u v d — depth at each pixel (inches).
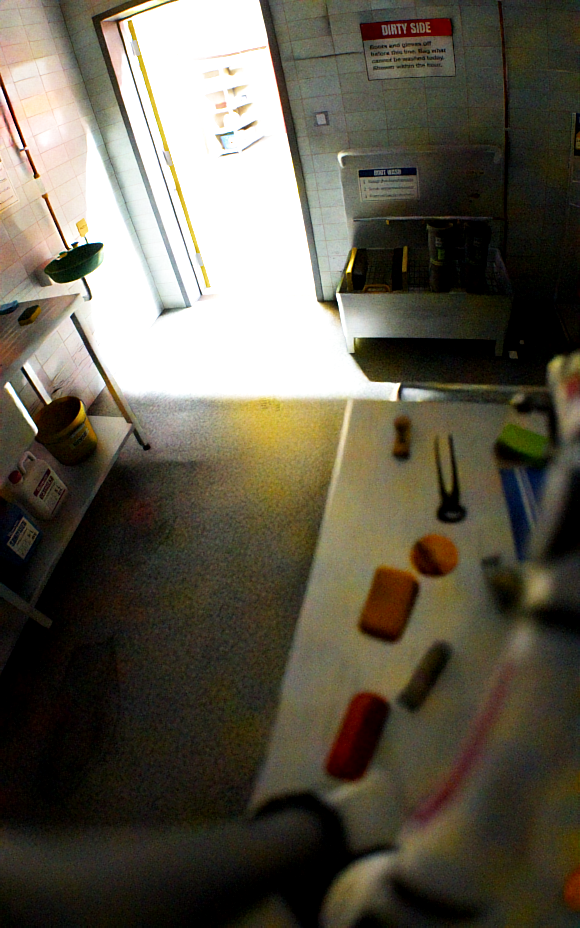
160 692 53.10
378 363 95.05
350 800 11.99
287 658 54.45
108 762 45.98
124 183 105.46
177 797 42.09
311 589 26.09
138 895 2.47
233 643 57.22
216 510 74.84
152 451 88.25
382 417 35.44
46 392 89.68
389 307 87.57
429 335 89.95
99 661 57.41
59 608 64.91
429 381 88.05
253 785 42.52
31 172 77.90
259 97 333.97
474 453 31.03
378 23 66.76
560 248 89.69
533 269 95.60
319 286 114.94
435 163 83.65
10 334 61.27
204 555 68.69
